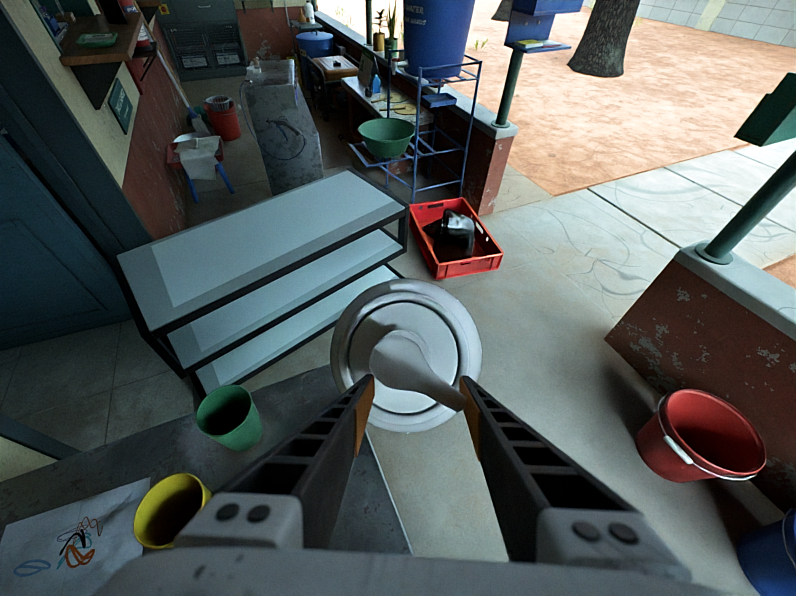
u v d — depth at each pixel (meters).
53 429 1.301
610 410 1.380
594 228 2.227
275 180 1.921
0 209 1.154
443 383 0.159
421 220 2.255
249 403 0.524
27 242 1.255
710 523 1.120
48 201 1.186
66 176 1.185
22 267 1.310
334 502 0.102
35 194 1.158
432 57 1.695
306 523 0.076
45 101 1.044
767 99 0.804
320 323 1.606
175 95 3.487
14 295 1.375
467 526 1.106
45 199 1.179
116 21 1.520
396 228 2.199
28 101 1.030
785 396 1.046
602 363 1.530
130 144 1.600
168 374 1.466
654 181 2.658
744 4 6.254
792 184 0.937
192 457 0.518
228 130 2.985
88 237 1.485
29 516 0.464
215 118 2.893
